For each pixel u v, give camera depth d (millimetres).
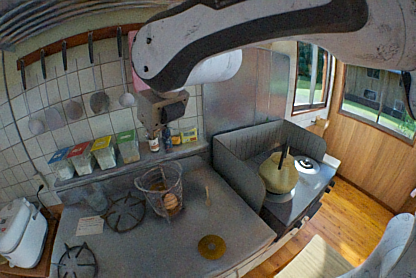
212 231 458
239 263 357
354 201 1153
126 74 469
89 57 365
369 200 1066
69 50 308
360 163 1258
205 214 529
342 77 1256
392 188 777
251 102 819
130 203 567
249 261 446
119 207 539
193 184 691
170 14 97
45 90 309
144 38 113
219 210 544
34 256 187
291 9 58
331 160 1548
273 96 891
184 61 117
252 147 956
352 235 798
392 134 786
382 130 905
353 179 1371
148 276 295
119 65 440
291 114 1085
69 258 249
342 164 1535
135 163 520
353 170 1368
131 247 380
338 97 1408
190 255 375
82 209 490
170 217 484
